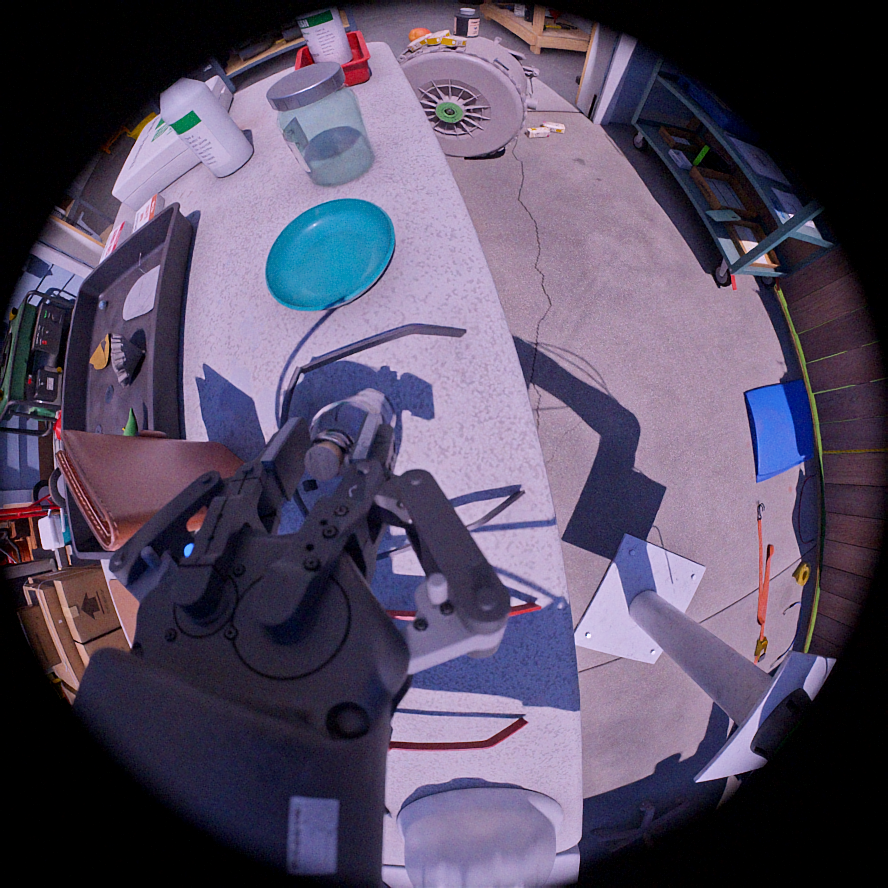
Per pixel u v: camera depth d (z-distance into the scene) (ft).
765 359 2.958
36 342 2.542
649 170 3.150
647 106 2.626
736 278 3.014
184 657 0.174
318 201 0.900
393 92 0.906
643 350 3.131
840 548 2.244
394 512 0.361
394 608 0.837
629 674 3.010
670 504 3.058
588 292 3.198
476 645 0.240
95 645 2.421
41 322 2.593
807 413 2.785
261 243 0.912
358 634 0.211
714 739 2.752
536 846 0.522
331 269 0.864
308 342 0.880
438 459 0.840
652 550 3.021
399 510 0.356
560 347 3.210
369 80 0.924
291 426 0.460
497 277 3.284
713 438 3.026
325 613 0.224
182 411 0.915
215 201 0.950
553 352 3.215
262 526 0.345
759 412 2.874
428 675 0.823
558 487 3.173
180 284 0.902
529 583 0.811
